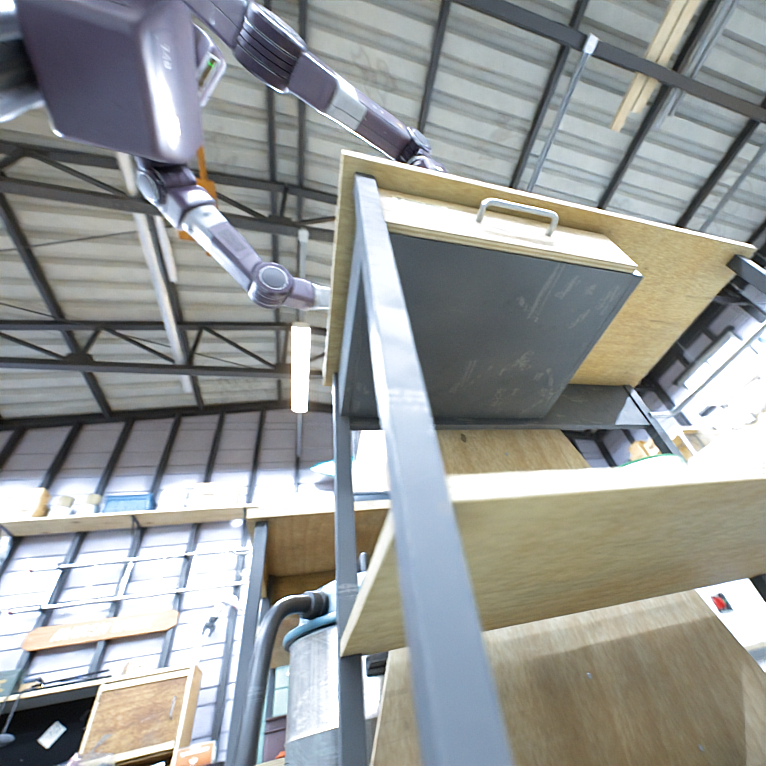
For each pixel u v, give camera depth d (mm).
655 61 2769
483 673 167
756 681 703
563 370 818
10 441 4347
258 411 5633
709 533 421
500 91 3306
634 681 649
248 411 5561
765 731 648
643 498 291
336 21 2955
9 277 3553
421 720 165
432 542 202
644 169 3905
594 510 288
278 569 1731
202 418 5300
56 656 3323
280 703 3044
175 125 767
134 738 2759
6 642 3302
